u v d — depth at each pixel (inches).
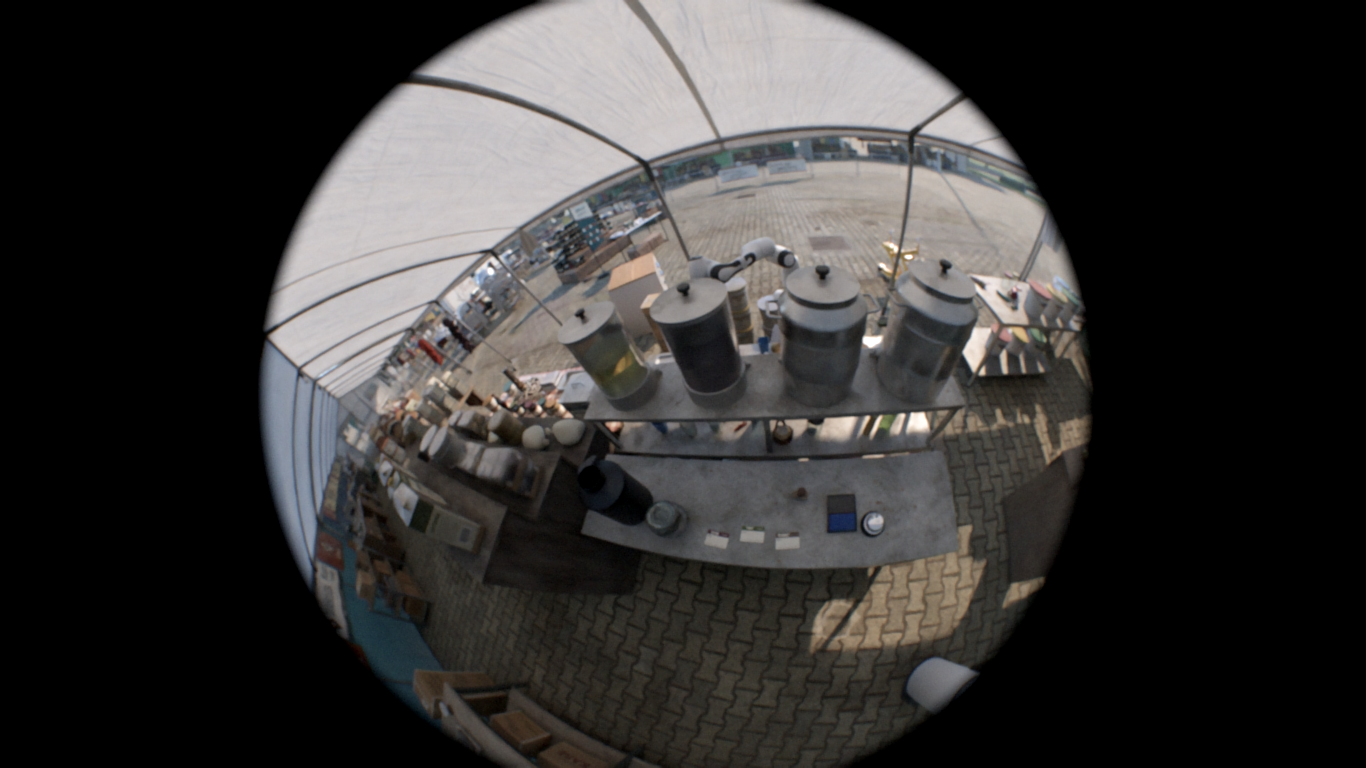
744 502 36.96
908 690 16.18
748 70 19.71
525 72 13.29
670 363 47.72
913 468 29.13
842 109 28.10
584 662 47.19
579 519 46.99
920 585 34.58
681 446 50.78
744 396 37.76
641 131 40.85
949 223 122.67
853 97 22.20
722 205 282.41
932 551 20.69
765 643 41.81
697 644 46.26
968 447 47.25
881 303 95.24
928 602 30.50
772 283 130.05
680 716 32.08
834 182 264.15
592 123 32.96
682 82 23.97
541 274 363.50
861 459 33.88
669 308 28.48
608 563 53.17
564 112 26.60
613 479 34.15
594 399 48.62
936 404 25.00
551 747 18.49
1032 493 20.42
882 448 35.94
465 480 48.69
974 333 59.04
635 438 55.75
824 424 43.08
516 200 53.90
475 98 13.52
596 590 47.53
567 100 23.44
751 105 31.80
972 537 33.22
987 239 94.28
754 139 47.33
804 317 23.81
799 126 40.39
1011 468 34.53
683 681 39.64
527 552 34.11
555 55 12.06
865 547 26.02
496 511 31.95
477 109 15.93
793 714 25.49
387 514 126.82
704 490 40.38
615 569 55.21
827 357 25.20
